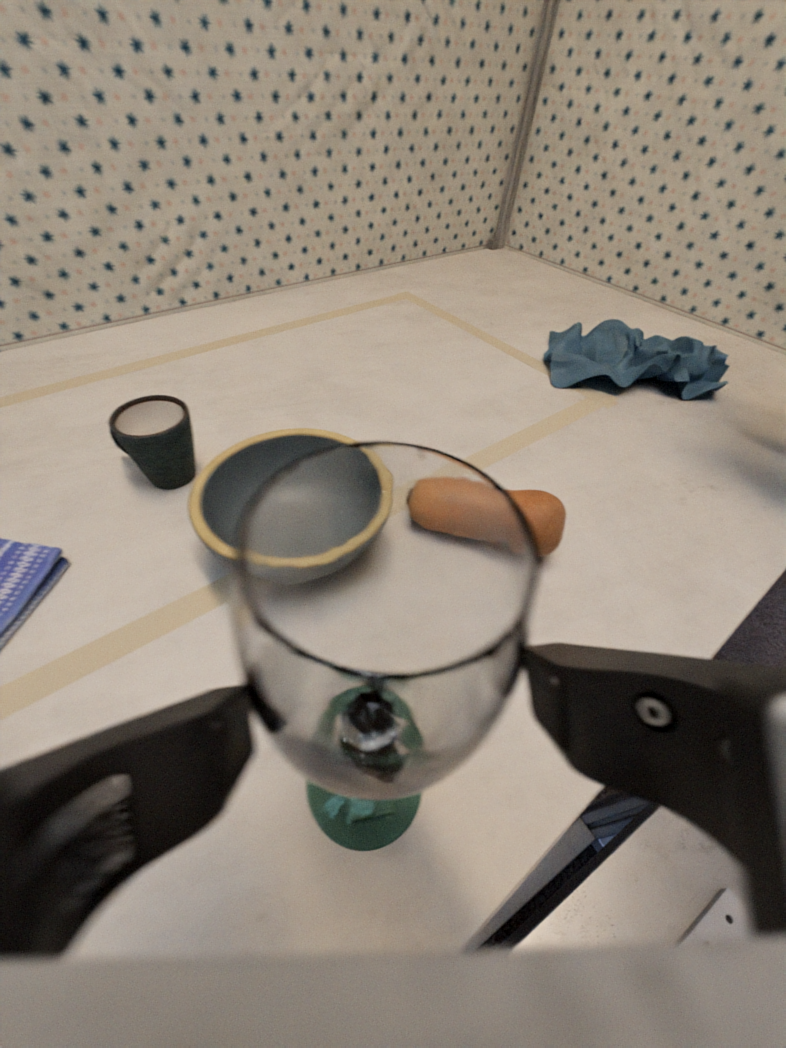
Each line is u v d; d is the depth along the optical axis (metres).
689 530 0.406
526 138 0.839
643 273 0.784
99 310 0.614
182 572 0.349
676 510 0.423
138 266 0.609
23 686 0.283
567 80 0.750
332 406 0.519
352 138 0.672
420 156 0.755
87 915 0.064
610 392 0.571
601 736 0.078
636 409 0.545
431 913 0.217
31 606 0.317
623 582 0.362
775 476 0.467
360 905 0.218
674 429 0.519
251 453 0.360
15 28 0.423
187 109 0.537
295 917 0.213
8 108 0.452
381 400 0.533
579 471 0.457
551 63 0.758
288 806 0.245
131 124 0.516
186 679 0.291
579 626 0.332
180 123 0.542
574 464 0.465
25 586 0.317
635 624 0.335
